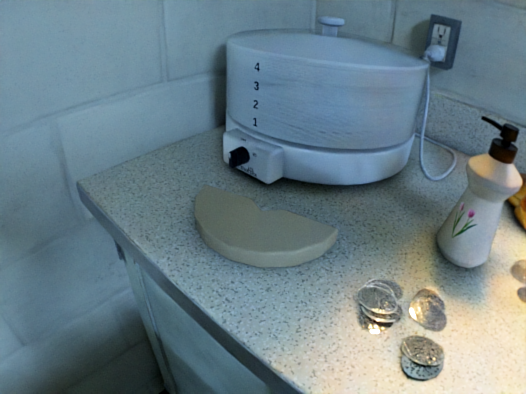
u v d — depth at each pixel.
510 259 0.388
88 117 0.495
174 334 0.611
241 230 0.389
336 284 0.358
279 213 0.417
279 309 0.330
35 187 0.475
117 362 0.786
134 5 0.464
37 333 0.573
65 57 0.426
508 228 0.443
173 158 0.573
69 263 0.576
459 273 0.370
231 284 0.354
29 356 0.575
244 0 0.607
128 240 0.411
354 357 0.285
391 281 0.360
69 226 0.549
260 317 0.321
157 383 0.963
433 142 0.676
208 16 0.569
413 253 0.399
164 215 0.445
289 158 0.490
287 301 0.338
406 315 0.323
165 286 0.379
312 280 0.362
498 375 0.257
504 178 0.306
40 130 0.446
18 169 0.442
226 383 0.527
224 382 0.532
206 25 0.576
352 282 0.360
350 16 0.713
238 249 0.367
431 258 0.392
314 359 0.284
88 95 0.480
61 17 0.394
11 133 0.416
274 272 0.370
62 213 0.529
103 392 0.790
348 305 0.334
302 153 0.479
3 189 0.435
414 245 0.411
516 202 0.474
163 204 0.465
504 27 0.498
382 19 0.665
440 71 0.628
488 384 0.251
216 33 0.600
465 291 0.346
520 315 0.312
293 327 0.312
